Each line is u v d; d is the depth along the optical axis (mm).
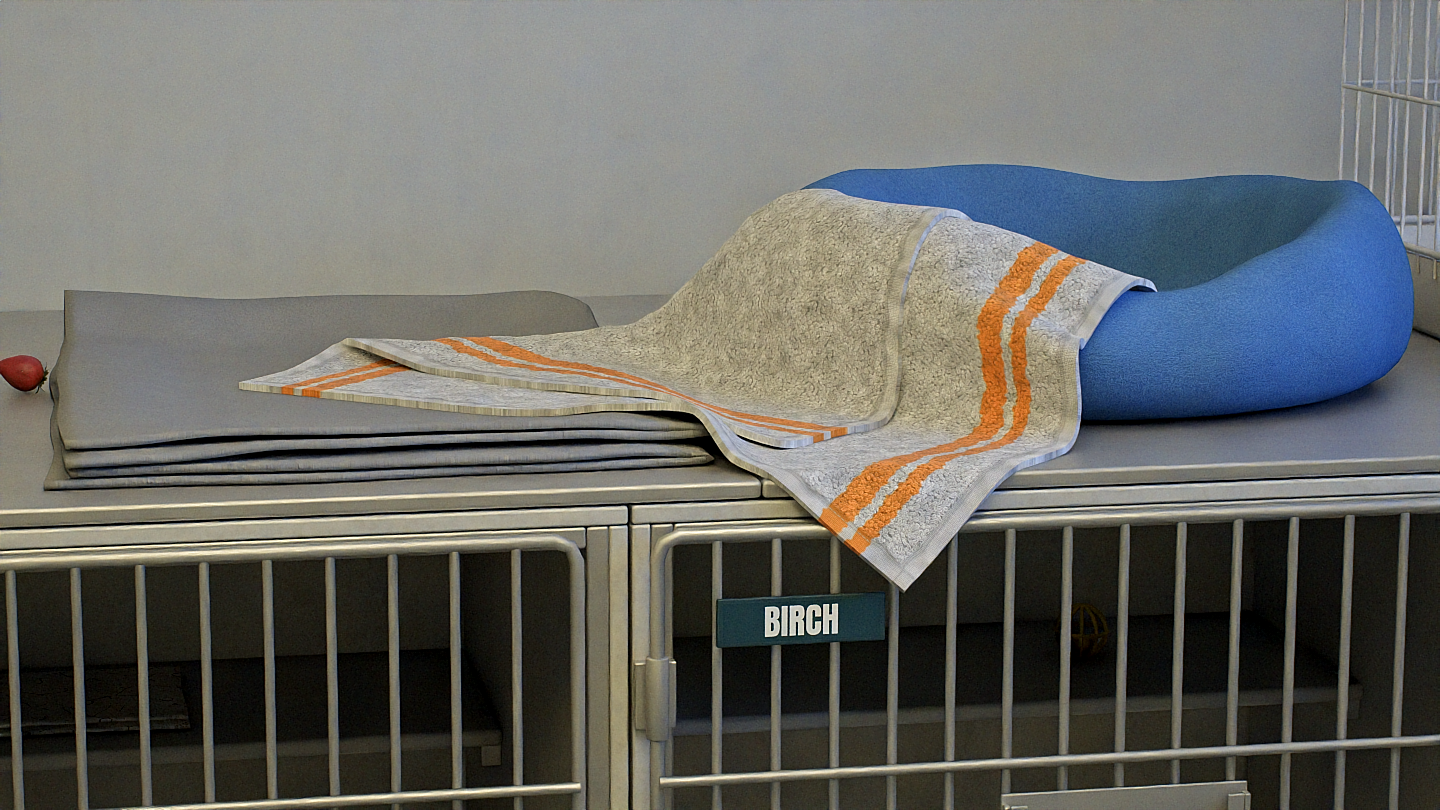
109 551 1599
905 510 1657
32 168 2245
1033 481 1687
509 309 2048
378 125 2286
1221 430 1799
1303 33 2409
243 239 2282
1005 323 1750
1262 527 2424
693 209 2342
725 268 1884
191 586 2289
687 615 2365
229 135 2267
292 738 2097
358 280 2303
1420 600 2138
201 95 2258
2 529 1590
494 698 2162
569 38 2302
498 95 2299
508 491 1634
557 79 2305
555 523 1641
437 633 2330
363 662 2289
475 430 1716
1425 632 2132
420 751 2344
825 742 2403
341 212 2292
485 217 2313
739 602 1647
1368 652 2229
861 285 1802
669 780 1657
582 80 2309
